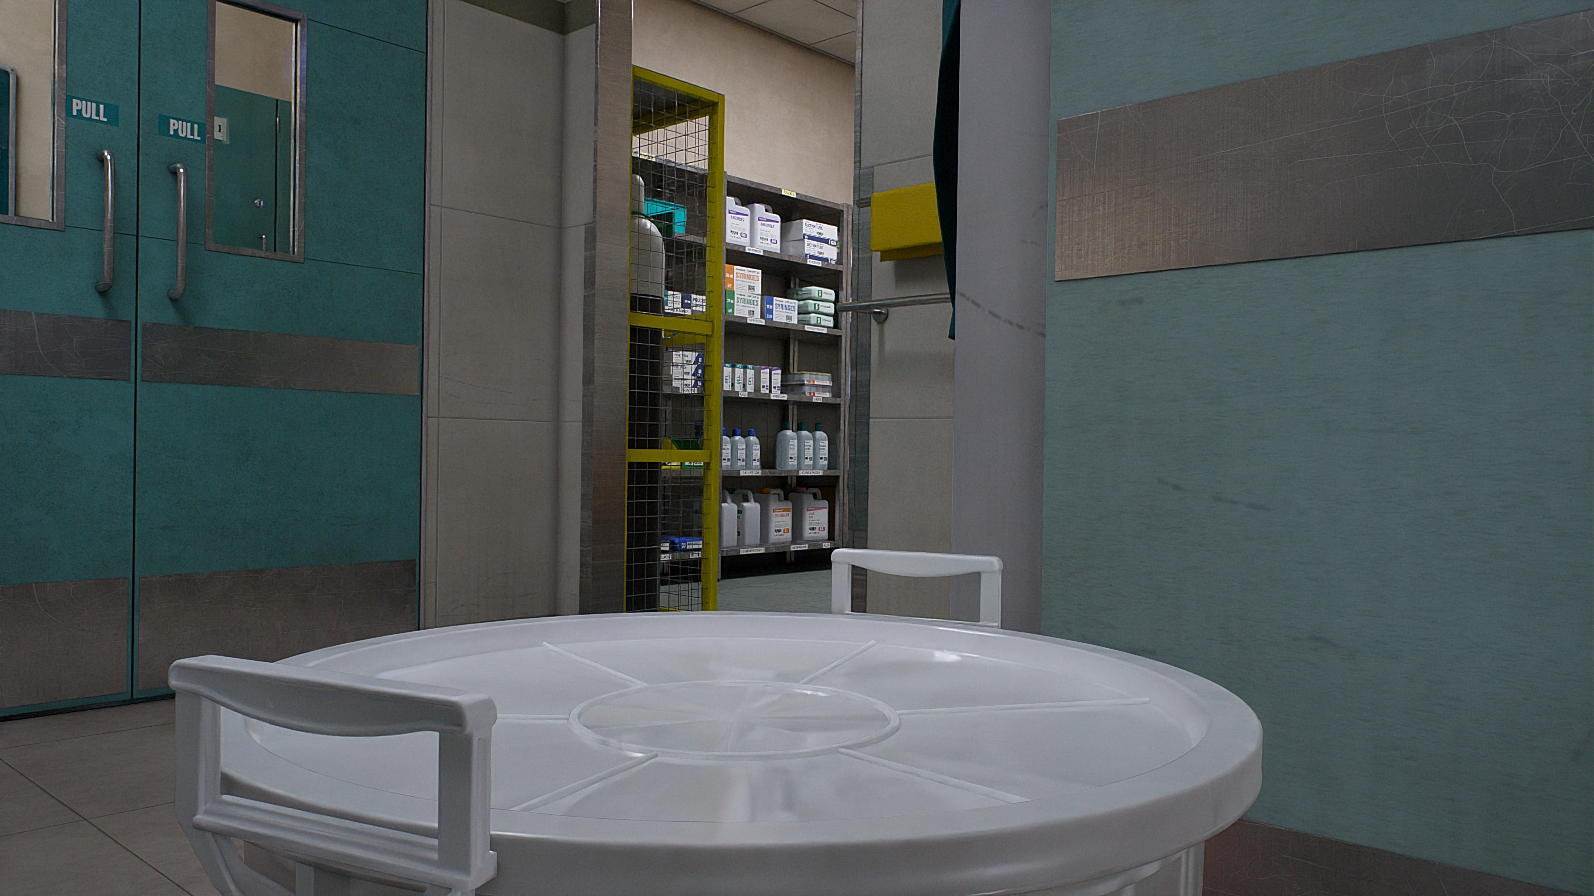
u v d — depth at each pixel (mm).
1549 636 808
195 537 2808
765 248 5721
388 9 3151
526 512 3507
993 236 1177
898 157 2693
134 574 2711
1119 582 1028
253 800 349
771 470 5714
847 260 6118
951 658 696
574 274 3537
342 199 3065
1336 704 904
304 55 2982
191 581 2802
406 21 3191
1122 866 356
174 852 1734
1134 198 1019
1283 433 932
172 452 2766
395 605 3195
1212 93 972
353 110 3083
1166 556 999
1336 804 903
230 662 343
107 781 2091
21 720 2536
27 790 2030
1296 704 924
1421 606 863
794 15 6020
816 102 6550
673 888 317
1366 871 887
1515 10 824
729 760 471
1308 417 919
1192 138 984
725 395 5472
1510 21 826
